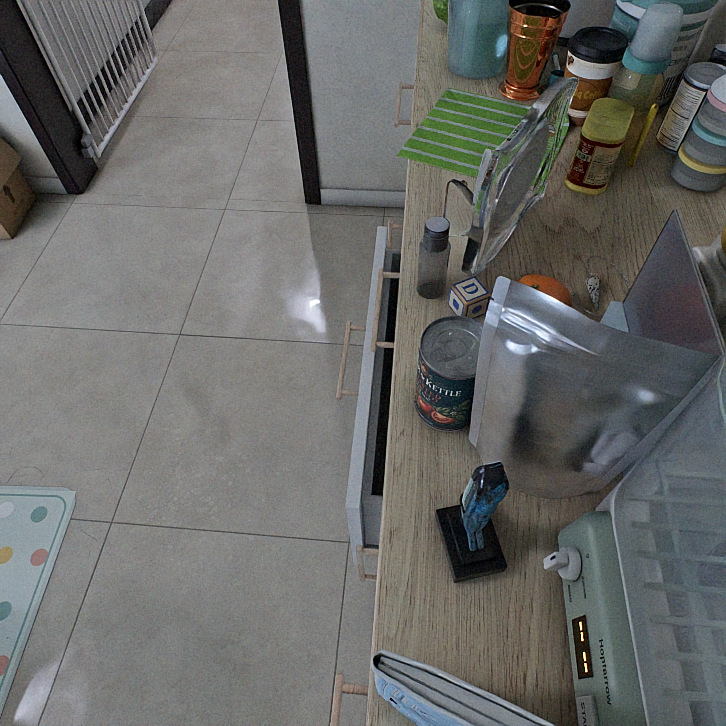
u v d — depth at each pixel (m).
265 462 1.454
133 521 1.369
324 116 1.776
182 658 1.191
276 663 1.181
